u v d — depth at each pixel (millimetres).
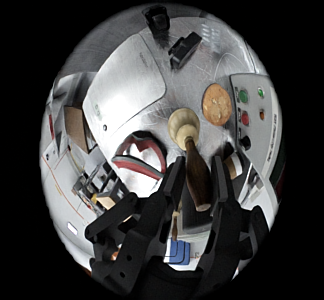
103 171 1307
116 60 94
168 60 110
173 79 132
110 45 128
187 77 125
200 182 58
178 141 140
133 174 283
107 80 118
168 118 175
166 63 115
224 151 192
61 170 1065
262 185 80
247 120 89
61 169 1073
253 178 137
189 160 82
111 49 159
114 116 165
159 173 168
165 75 129
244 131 116
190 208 149
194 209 141
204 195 52
